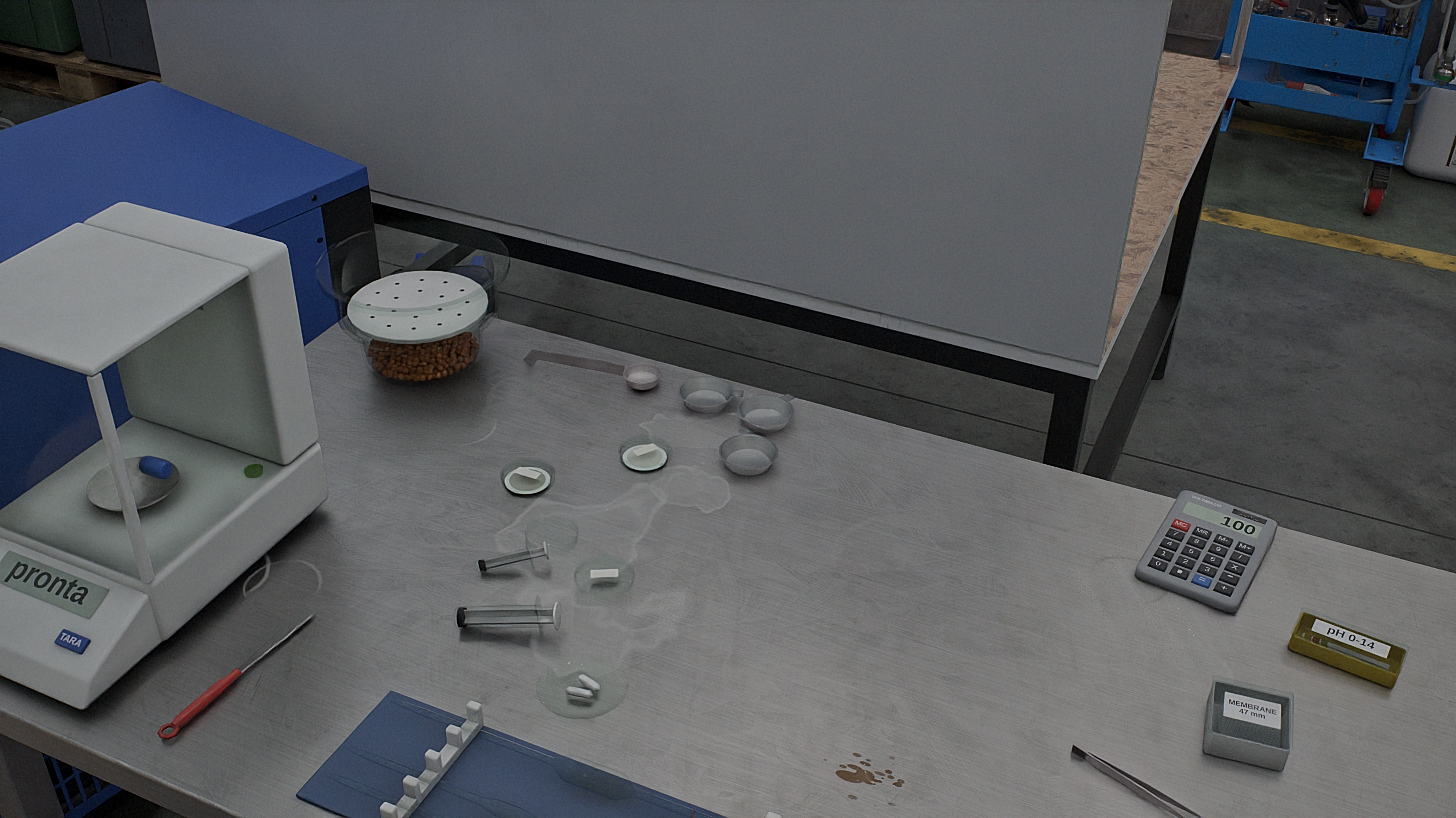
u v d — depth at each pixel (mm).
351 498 1461
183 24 2308
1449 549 2785
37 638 1220
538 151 2134
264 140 2098
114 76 4343
